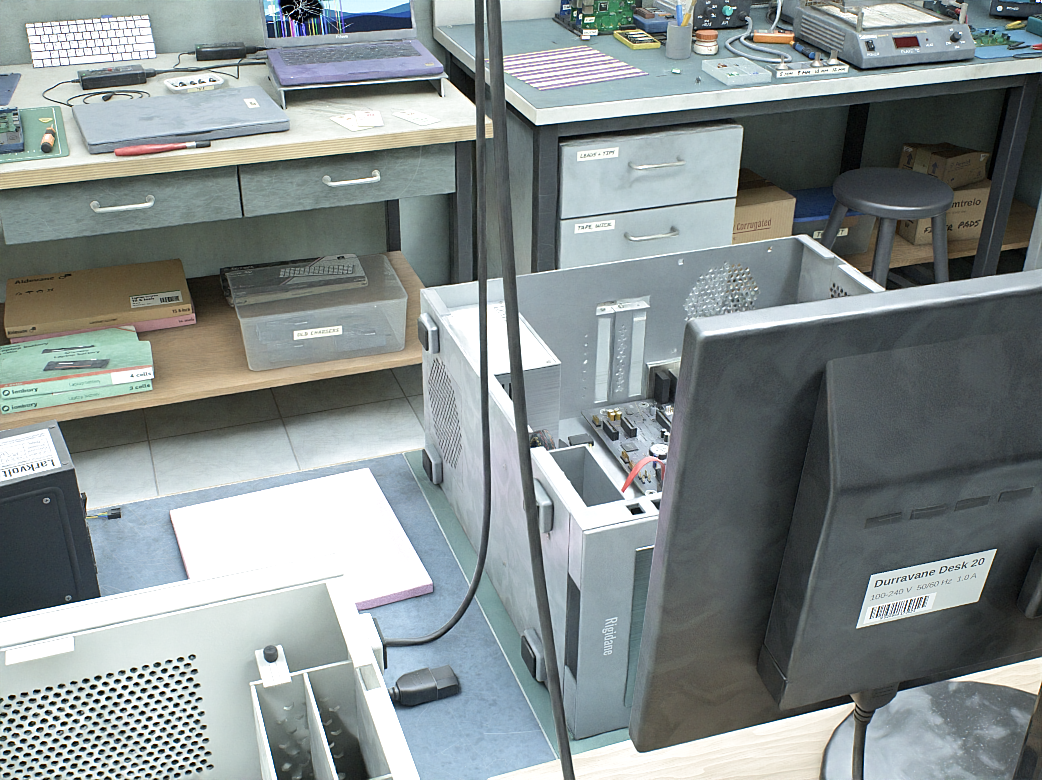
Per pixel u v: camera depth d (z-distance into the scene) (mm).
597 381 2742
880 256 2822
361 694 802
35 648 763
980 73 2663
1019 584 622
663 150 2515
